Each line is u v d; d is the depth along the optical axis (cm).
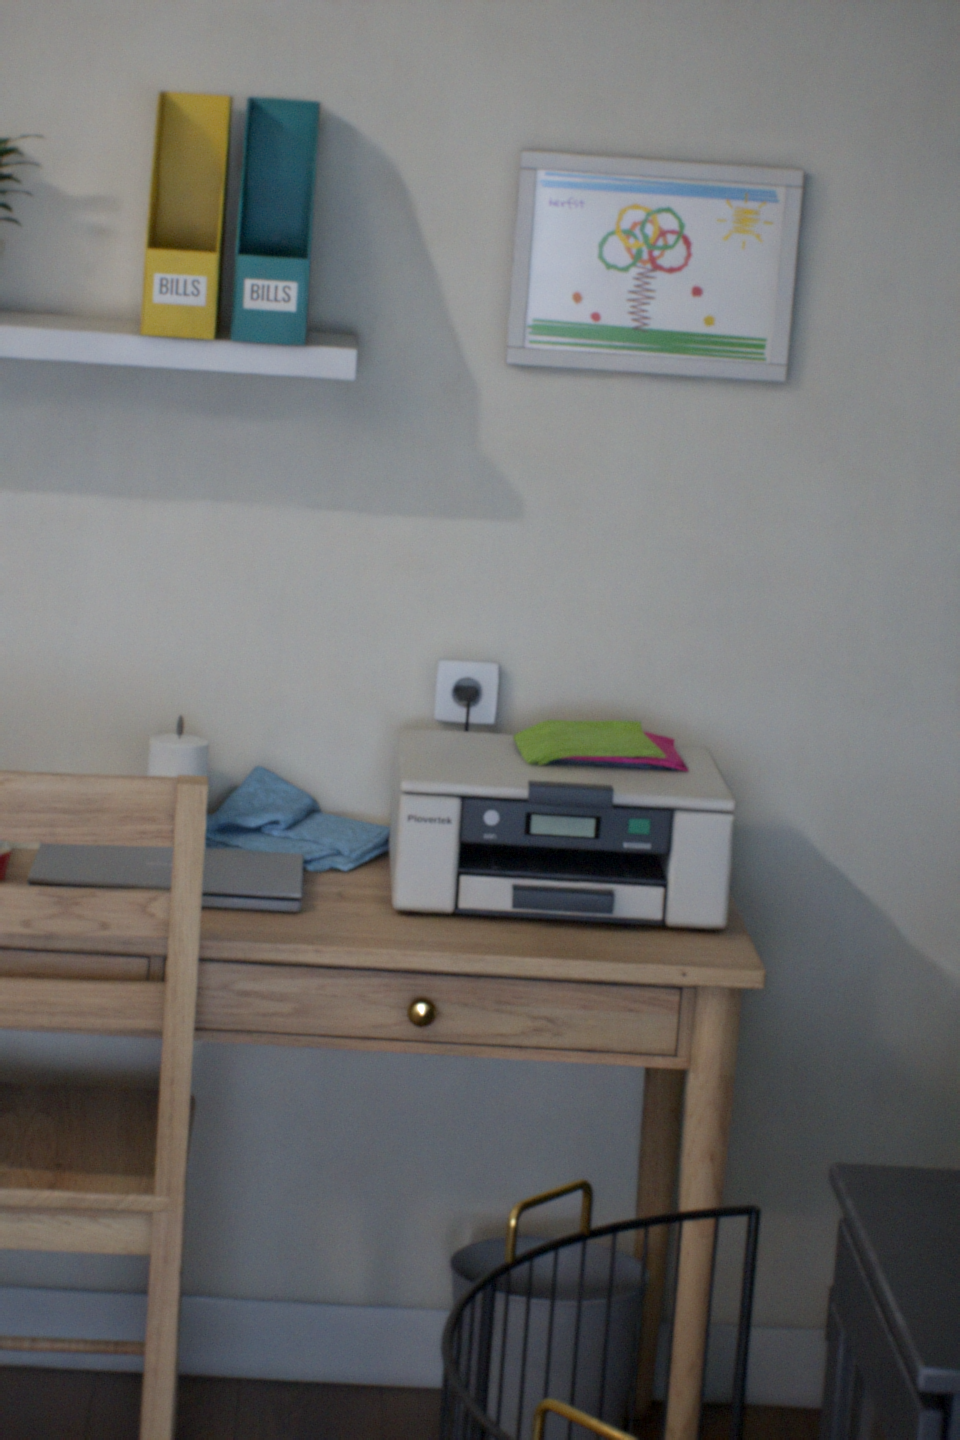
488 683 477.6
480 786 436.6
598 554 477.6
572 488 475.9
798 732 482.6
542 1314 449.6
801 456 476.2
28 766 479.9
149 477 473.8
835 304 472.9
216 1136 489.6
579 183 466.8
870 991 489.2
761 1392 497.1
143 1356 493.2
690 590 478.8
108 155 466.4
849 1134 492.6
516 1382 452.5
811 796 484.2
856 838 485.4
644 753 452.5
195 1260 492.5
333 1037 428.1
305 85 465.7
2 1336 444.3
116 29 463.6
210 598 476.8
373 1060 488.5
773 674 481.2
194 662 478.2
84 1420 475.7
